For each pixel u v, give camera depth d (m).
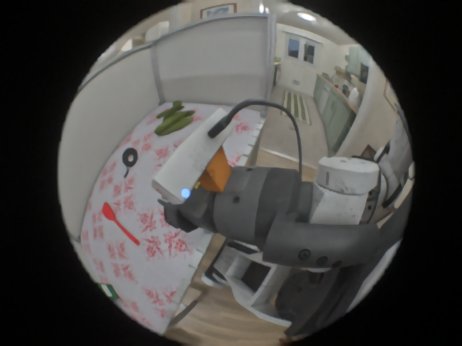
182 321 0.365
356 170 0.061
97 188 0.352
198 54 0.423
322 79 1.826
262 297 0.166
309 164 1.417
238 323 0.436
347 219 0.067
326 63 1.696
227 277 0.274
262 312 0.115
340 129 1.152
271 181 0.106
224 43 0.347
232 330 0.353
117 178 0.393
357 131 0.696
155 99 0.693
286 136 1.693
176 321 0.185
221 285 0.620
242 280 0.289
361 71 0.389
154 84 0.602
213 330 0.335
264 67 0.418
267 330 0.315
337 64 1.445
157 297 0.160
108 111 0.348
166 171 0.070
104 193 0.343
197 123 0.567
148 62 0.413
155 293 0.169
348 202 0.066
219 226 0.119
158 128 0.467
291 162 1.431
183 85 0.625
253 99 0.068
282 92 2.786
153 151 0.473
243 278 0.294
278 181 0.103
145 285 0.177
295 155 1.495
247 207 0.103
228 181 0.122
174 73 0.551
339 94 1.037
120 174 0.406
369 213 0.087
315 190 0.094
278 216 0.086
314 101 2.723
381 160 0.118
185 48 0.384
